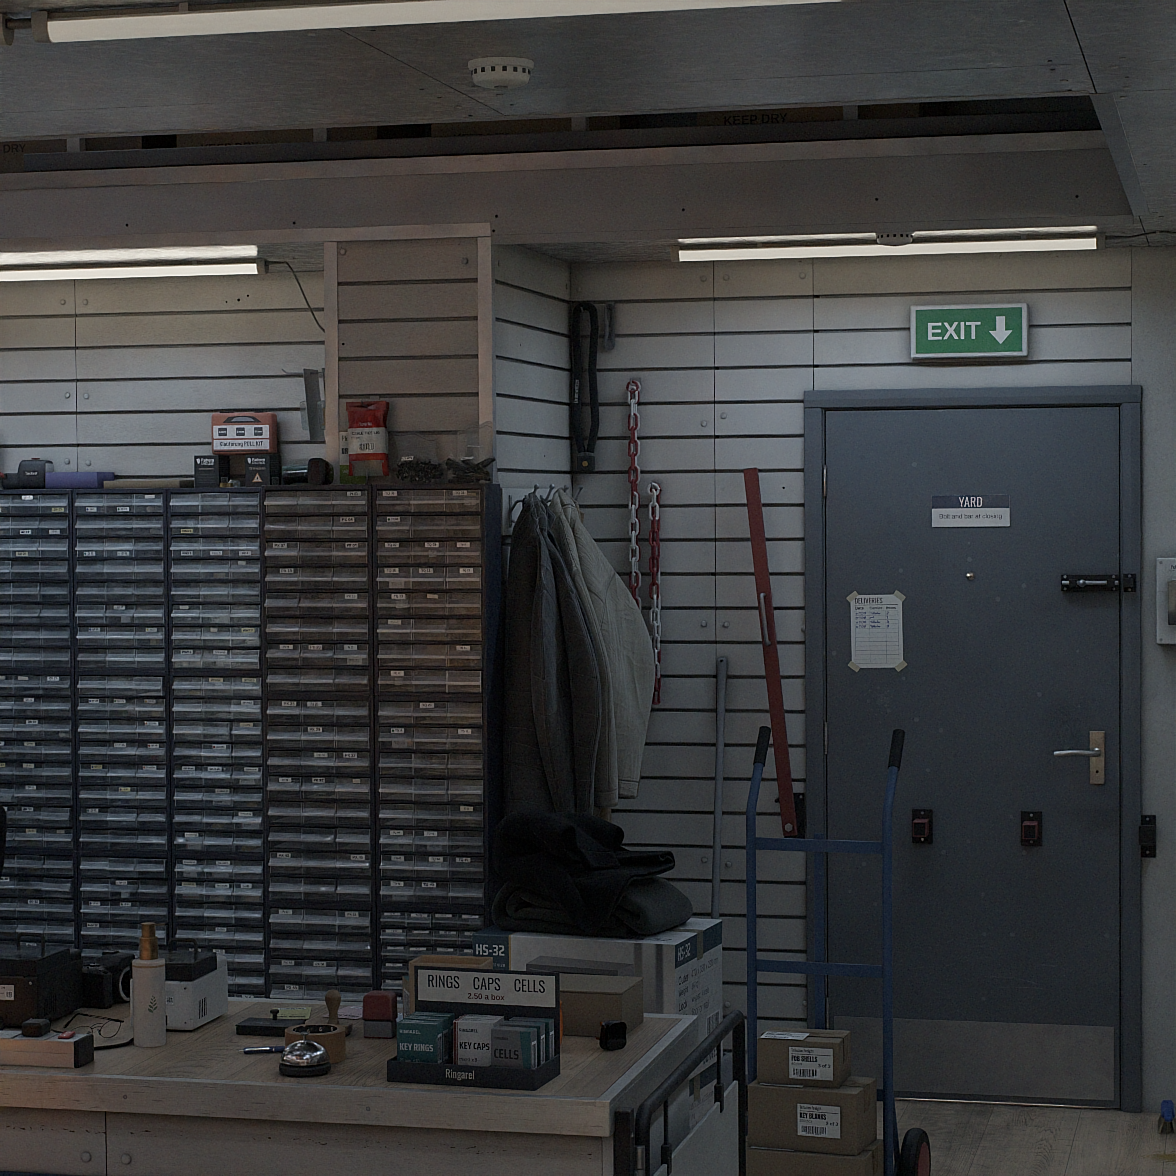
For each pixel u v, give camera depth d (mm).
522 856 6701
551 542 7169
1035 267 7557
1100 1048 7590
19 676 8176
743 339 7763
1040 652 7593
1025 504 7589
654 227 6915
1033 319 7564
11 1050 4405
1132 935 7544
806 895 7763
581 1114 4121
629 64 4279
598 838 6828
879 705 7707
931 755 7677
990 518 7611
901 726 7694
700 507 7811
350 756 7018
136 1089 4296
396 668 6977
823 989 6507
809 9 3810
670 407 7821
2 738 8200
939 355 7585
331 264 7135
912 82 4487
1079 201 6657
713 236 6878
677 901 6817
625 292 7841
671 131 6952
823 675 7741
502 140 7060
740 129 6909
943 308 7577
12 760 8195
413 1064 4245
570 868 6662
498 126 7238
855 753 7729
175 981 4667
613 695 7426
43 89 4491
